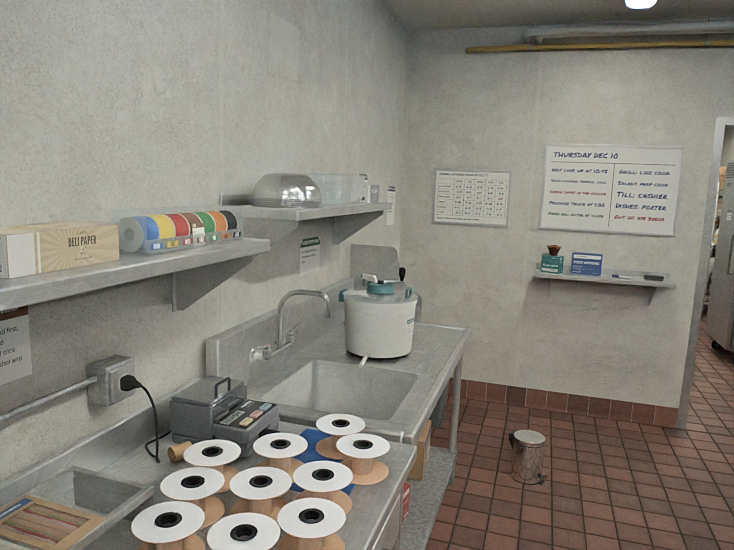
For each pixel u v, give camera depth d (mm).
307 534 1075
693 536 2682
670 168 3722
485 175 4120
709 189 3672
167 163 1644
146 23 1505
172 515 1116
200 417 1531
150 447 1555
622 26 3477
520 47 3851
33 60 1184
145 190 1563
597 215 3909
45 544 971
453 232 4257
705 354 5808
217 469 1373
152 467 1448
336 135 2924
